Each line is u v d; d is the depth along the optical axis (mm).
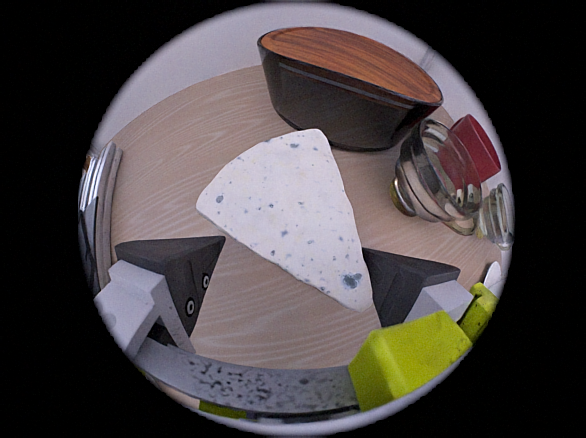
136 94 143
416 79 100
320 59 90
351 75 80
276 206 83
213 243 76
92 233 90
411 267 52
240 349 120
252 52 187
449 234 156
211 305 130
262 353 121
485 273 143
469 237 156
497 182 152
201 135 173
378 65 97
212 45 142
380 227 154
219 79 207
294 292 137
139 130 180
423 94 90
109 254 125
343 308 135
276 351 122
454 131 123
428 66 192
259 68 216
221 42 144
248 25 125
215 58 173
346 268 77
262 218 81
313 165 89
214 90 198
